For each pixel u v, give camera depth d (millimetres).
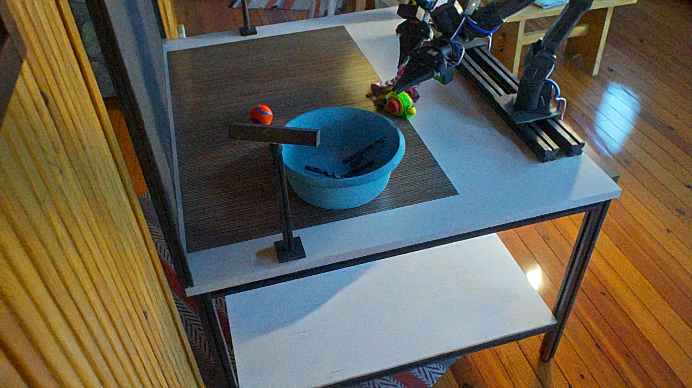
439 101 1709
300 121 1427
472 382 1820
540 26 3789
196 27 3957
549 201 1352
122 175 866
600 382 1806
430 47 1497
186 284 1176
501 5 1408
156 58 1685
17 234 442
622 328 1957
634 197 2466
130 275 804
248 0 4284
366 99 1730
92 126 753
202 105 1734
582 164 1455
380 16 2192
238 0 4291
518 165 1461
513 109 1574
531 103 1549
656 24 3754
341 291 1827
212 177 1463
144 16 1580
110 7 970
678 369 1831
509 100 1613
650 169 2609
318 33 2093
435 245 1332
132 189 915
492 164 1467
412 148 1531
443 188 1400
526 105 1555
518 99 1565
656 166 2624
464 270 1877
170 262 2257
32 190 493
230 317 1762
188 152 1550
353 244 1265
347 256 1257
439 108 1679
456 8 1439
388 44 2008
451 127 1602
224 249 1266
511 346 1917
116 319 677
